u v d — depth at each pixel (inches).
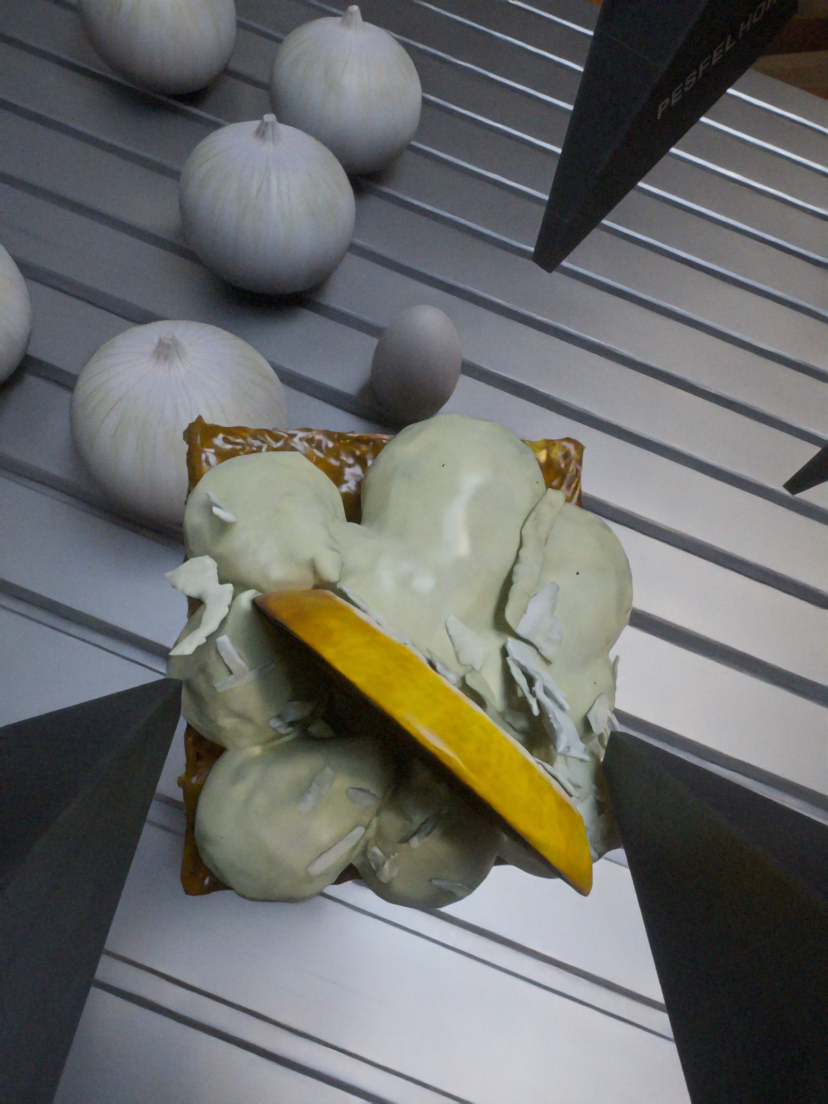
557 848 3.03
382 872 4.36
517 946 11.31
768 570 15.33
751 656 14.31
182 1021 10.11
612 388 16.76
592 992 11.61
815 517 16.56
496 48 22.02
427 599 4.19
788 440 17.03
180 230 16.51
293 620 3.20
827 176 22.49
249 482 4.30
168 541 13.68
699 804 3.48
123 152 17.51
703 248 19.59
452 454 4.37
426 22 21.96
